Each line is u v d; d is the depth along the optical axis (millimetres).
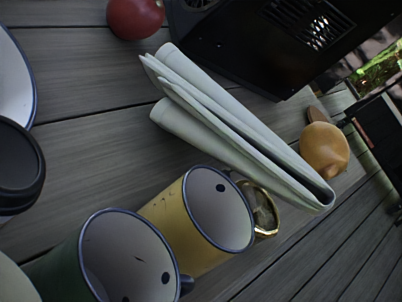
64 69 560
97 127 549
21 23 549
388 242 2989
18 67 494
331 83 3231
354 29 775
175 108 552
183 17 738
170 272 401
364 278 2557
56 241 437
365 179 3244
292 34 757
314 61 813
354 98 3946
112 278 435
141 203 535
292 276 2135
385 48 3048
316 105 1017
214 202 527
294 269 2172
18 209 309
